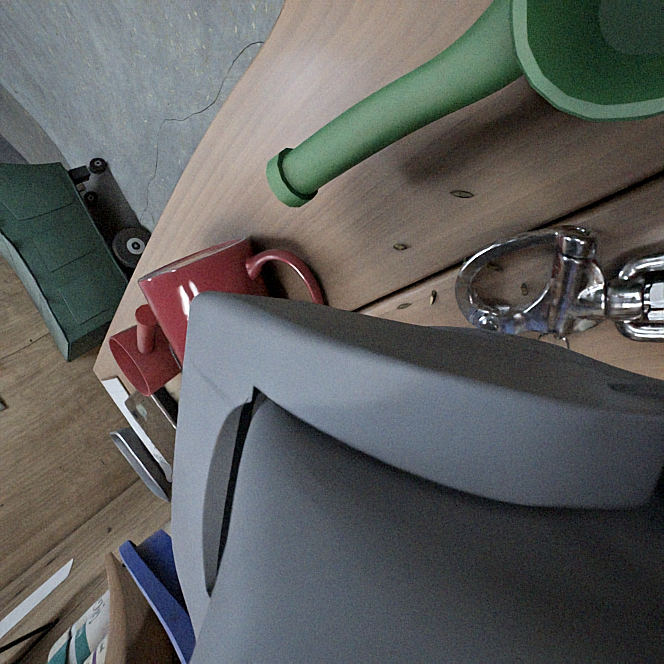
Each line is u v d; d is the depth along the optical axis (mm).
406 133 120
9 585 1899
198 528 68
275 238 247
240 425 53
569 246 123
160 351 446
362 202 191
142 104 1672
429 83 100
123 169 2106
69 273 1896
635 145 112
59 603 1281
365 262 210
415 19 129
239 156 230
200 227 297
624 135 112
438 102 104
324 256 228
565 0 89
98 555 1460
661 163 112
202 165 257
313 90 174
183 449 77
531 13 76
